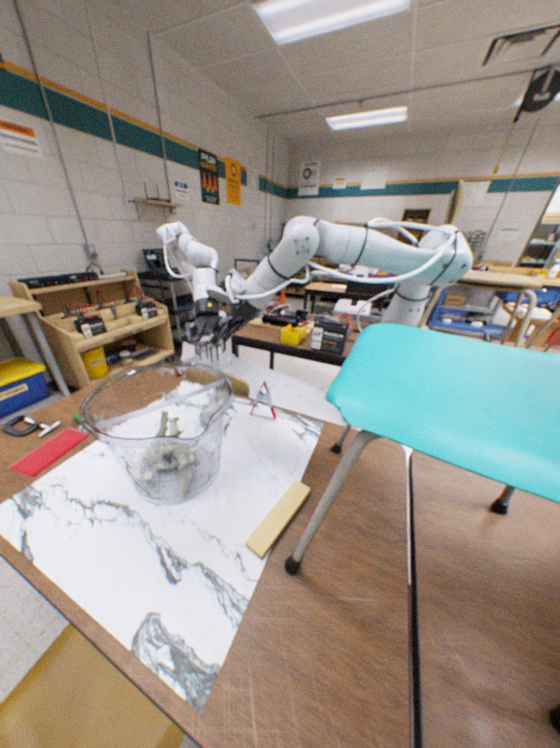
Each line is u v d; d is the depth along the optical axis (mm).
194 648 397
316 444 791
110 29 2056
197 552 516
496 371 386
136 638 405
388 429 254
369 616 435
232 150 3692
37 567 487
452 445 235
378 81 2957
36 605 1006
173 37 2369
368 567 500
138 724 534
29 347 2093
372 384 317
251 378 1356
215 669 378
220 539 539
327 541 541
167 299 3180
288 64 2694
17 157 1763
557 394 336
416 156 4441
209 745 322
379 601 454
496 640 413
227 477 676
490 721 343
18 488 634
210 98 3112
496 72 2745
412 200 4725
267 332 1686
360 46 2420
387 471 706
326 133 4496
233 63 2709
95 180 2223
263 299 586
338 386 317
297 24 2184
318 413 1102
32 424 843
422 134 4291
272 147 4621
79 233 2213
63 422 855
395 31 2234
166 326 2618
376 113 3717
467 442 234
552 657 397
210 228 3682
